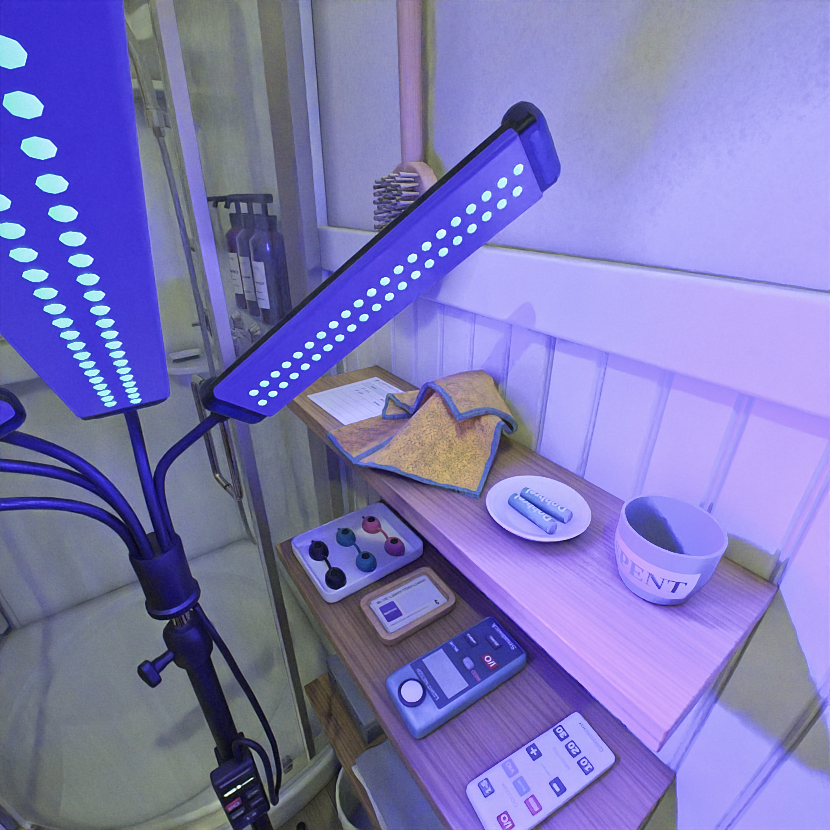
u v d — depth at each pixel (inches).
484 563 12.08
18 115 2.94
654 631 10.14
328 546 26.07
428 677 18.03
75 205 3.94
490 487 15.22
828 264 9.14
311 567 24.58
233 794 17.23
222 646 14.87
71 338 6.00
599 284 12.79
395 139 19.75
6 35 2.51
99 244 4.54
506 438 18.27
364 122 21.30
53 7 2.47
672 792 16.05
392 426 18.36
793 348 9.43
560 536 12.27
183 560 13.37
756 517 11.36
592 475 15.40
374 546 26.09
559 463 16.51
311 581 23.89
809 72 8.54
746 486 11.37
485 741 16.78
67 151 3.40
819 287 9.37
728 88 9.70
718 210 10.54
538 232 14.94
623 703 8.93
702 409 11.80
